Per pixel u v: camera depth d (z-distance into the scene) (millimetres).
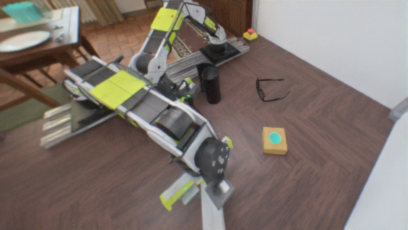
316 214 409
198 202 425
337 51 733
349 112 644
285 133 573
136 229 385
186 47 2418
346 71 740
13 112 1034
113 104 283
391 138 538
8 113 1029
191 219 399
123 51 2332
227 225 392
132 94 302
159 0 3433
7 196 430
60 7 2586
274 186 453
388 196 333
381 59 611
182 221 396
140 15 3330
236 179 465
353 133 576
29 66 1090
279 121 610
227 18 2477
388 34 562
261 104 669
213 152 263
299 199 432
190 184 348
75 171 476
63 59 1174
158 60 410
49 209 411
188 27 2925
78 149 524
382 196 351
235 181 461
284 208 417
